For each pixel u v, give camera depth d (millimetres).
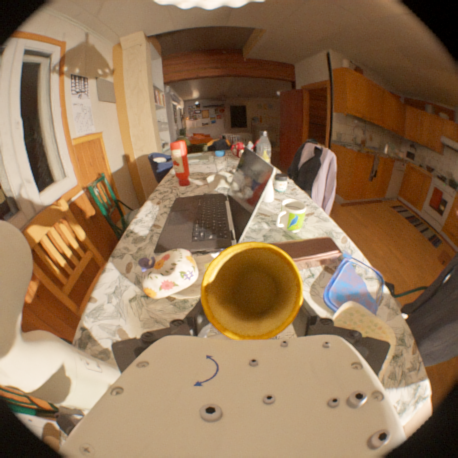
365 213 1857
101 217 1212
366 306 245
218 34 1361
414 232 1329
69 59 402
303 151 1364
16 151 297
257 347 58
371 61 883
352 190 1866
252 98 5737
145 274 318
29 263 89
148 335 79
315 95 2460
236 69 2159
